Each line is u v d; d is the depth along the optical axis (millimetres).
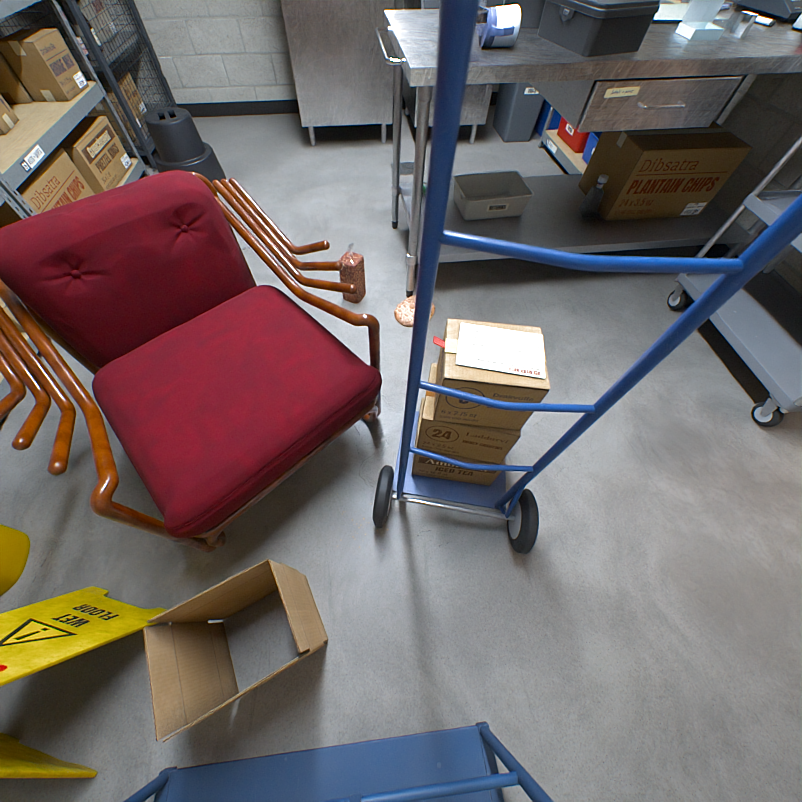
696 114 1160
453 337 821
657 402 1428
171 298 1052
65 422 777
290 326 1042
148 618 947
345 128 2936
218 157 2641
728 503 1201
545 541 1133
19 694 923
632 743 871
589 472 1262
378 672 948
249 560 1102
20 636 739
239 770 824
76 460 1288
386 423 1374
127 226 898
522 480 947
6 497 1212
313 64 2275
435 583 1066
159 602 1038
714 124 1608
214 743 871
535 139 2817
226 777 818
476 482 1214
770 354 1374
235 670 950
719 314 1466
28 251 810
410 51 1075
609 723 891
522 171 2519
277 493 1220
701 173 1554
